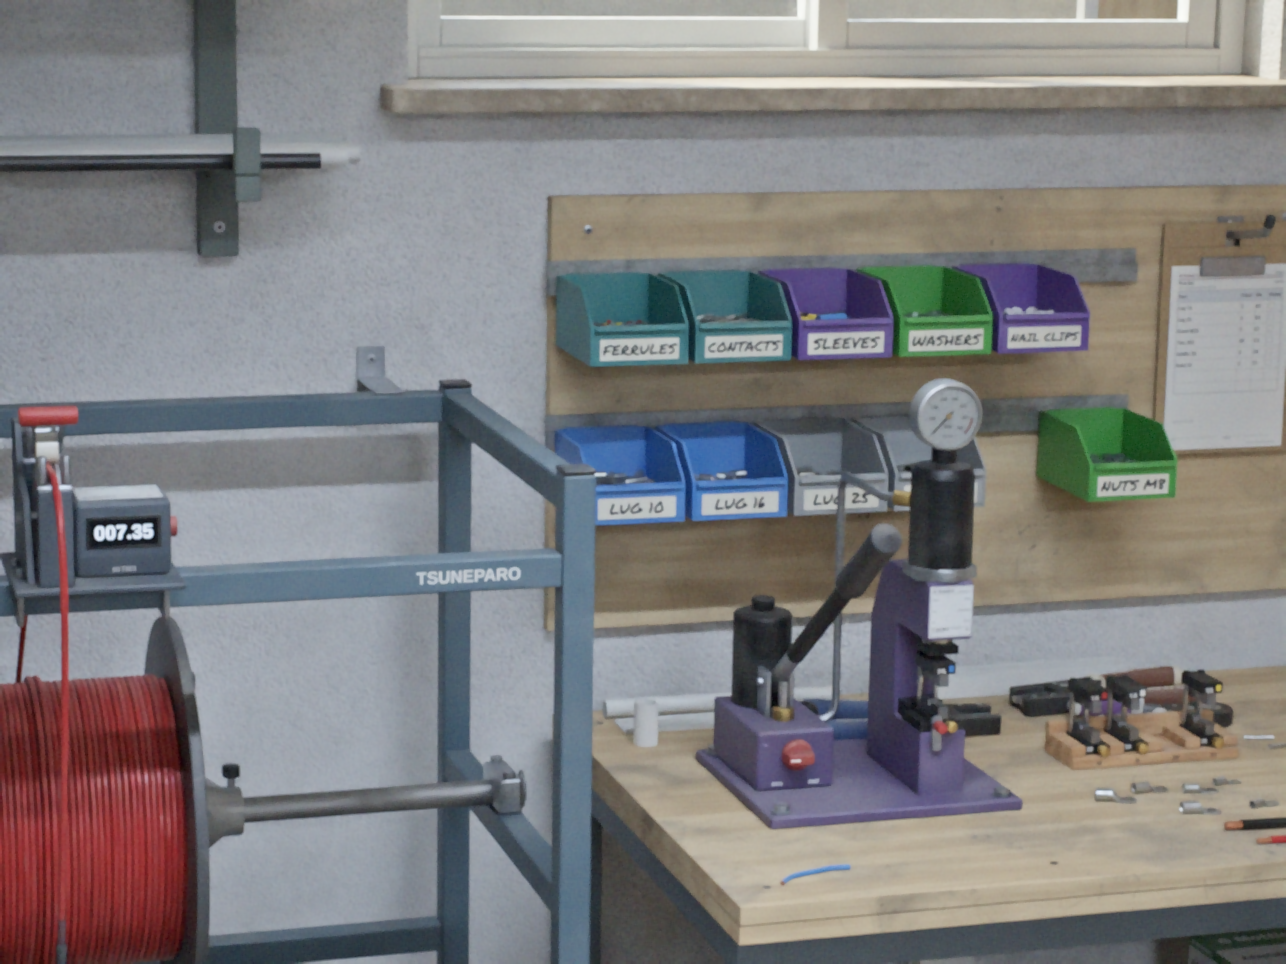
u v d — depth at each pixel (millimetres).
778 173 3228
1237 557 3462
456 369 3167
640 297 3177
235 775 2863
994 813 2909
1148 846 2818
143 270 3052
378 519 3175
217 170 2957
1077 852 2796
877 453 3175
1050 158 3316
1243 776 3044
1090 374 3362
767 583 3299
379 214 3110
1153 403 3392
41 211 3011
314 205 3089
